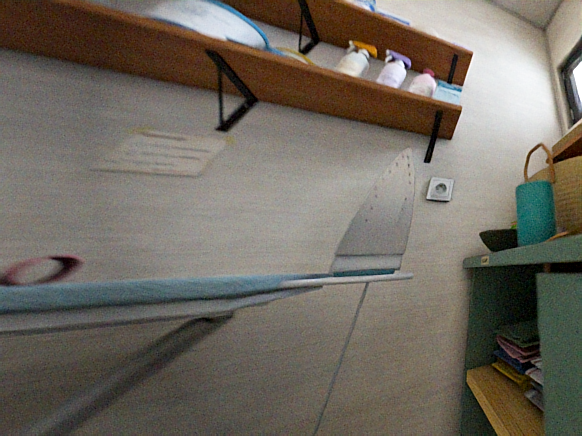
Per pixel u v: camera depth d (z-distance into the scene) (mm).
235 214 478
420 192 691
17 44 441
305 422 386
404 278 324
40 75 452
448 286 594
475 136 921
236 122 564
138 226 412
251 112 592
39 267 348
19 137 402
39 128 417
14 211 363
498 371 481
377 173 661
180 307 189
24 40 435
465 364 504
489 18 1568
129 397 329
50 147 412
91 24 414
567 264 317
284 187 541
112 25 418
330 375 425
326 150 628
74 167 413
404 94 623
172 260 410
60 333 329
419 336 514
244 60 498
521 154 993
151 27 425
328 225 543
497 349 543
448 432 457
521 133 1070
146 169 451
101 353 336
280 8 704
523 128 1097
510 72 1317
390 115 697
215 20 517
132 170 442
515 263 333
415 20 1147
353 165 641
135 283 181
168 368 354
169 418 334
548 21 1880
